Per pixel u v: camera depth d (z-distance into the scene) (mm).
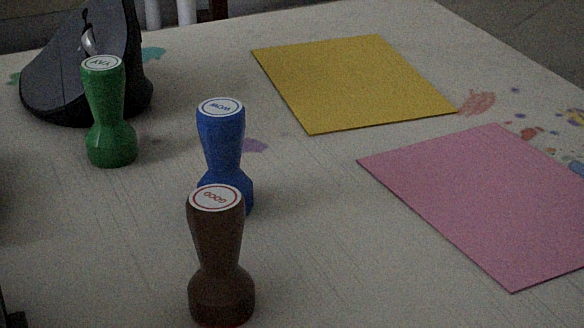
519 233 458
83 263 442
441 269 434
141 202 490
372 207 483
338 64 643
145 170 519
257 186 503
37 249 453
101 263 442
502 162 520
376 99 593
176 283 427
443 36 690
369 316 405
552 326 398
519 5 2464
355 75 626
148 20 2263
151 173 516
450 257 443
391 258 443
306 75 627
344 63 644
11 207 487
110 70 496
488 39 684
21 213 482
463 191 493
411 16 727
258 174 514
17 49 2233
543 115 574
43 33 2240
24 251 451
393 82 616
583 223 465
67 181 510
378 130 559
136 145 528
